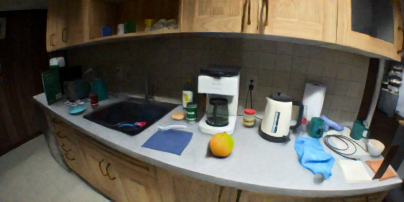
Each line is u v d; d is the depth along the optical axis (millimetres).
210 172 528
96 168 902
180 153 625
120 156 738
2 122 956
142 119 1163
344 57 763
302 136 767
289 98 708
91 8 872
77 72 1365
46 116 1008
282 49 880
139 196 804
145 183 737
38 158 1243
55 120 993
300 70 879
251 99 924
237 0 607
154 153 611
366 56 707
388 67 4691
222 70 701
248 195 549
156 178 678
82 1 866
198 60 1058
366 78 737
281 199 516
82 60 1460
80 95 1147
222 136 608
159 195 721
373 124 2616
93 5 880
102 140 676
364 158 509
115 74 1330
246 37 838
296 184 451
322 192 406
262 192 474
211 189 600
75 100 1067
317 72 847
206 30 678
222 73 675
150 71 1198
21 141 1304
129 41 1186
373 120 2831
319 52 812
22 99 1380
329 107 873
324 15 508
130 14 1087
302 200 482
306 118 748
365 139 664
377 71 696
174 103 1209
